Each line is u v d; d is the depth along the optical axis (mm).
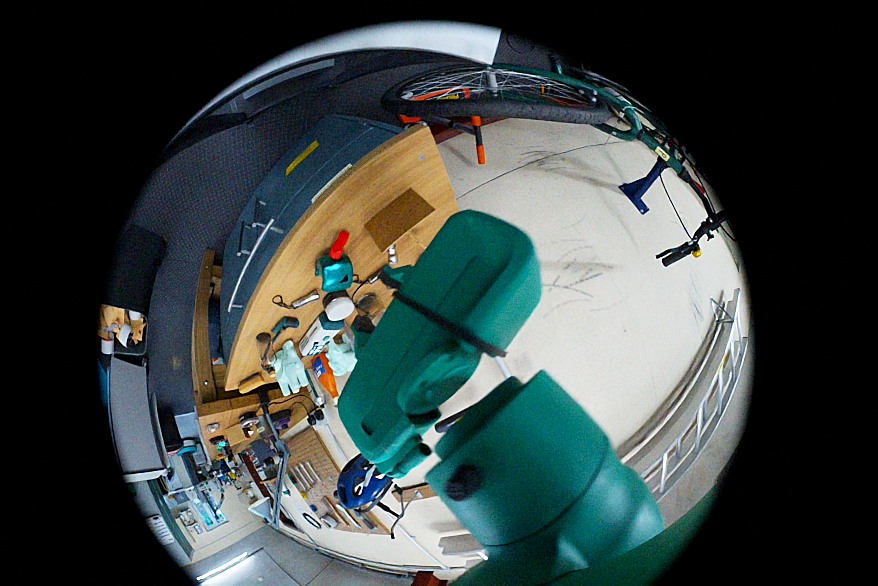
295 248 215
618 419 404
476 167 524
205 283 407
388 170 180
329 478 803
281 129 222
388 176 190
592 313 441
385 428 117
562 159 387
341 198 188
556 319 486
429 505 644
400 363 118
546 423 53
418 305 104
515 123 416
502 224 78
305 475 892
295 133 285
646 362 359
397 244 349
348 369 548
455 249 100
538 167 438
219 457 611
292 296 298
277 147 295
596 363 442
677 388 274
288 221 235
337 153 204
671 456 240
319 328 404
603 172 319
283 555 1039
